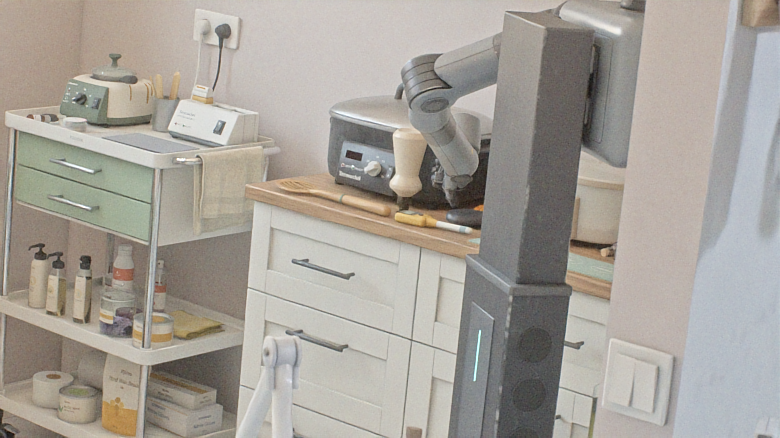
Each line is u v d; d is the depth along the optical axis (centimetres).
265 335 437.7
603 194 399.5
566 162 325.8
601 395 219.5
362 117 430.2
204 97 484.9
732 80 207.7
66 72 530.8
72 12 527.9
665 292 212.8
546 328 330.3
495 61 354.1
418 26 459.6
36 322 487.3
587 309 382.2
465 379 344.3
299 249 428.6
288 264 431.1
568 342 381.5
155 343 472.2
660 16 209.4
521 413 332.6
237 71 497.2
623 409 216.8
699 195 208.8
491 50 354.3
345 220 415.8
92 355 516.4
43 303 498.2
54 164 480.3
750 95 211.5
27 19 516.2
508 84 333.1
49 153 481.0
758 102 213.2
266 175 484.9
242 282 504.0
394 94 466.2
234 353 508.6
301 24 482.1
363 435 421.9
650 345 214.7
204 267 512.0
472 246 396.1
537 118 322.4
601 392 219.4
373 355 417.7
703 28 206.3
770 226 221.4
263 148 479.6
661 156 211.3
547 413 334.2
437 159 411.5
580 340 384.8
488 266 338.1
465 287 345.8
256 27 491.6
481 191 431.9
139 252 526.9
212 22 499.5
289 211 428.3
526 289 327.2
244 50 494.9
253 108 495.1
